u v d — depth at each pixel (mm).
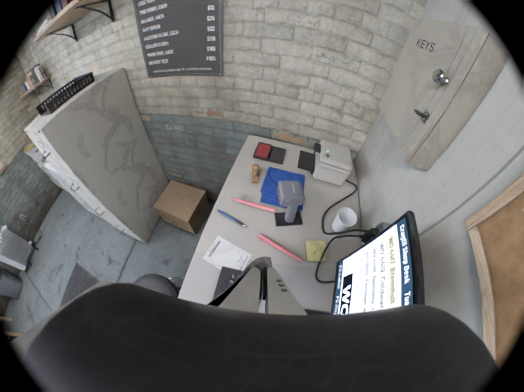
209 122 980
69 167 572
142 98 885
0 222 626
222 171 1333
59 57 520
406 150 347
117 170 950
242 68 678
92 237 1386
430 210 319
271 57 611
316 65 593
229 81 743
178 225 1547
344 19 397
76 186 796
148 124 1072
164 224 1583
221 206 689
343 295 382
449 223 249
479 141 173
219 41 571
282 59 608
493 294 99
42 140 420
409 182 424
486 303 103
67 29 364
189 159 1306
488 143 151
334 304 410
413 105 313
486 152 158
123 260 1331
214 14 464
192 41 575
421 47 237
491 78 103
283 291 100
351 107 702
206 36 553
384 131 613
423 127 279
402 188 457
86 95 532
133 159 1081
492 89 114
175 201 1434
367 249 345
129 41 551
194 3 417
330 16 405
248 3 419
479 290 133
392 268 241
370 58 488
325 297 531
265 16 461
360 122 747
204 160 1275
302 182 781
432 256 279
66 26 321
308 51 552
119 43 551
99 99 625
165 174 1571
